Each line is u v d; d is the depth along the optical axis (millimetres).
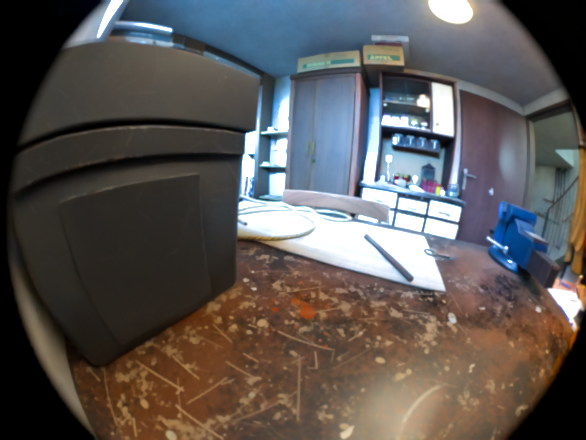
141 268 94
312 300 190
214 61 95
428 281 214
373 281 226
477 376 66
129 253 84
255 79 137
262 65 1669
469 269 241
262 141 2211
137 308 91
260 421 67
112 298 71
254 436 55
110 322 67
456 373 80
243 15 741
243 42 1143
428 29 596
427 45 800
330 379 102
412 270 244
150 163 87
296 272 242
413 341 128
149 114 72
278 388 93
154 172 92
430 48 821
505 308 127
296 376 104
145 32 343
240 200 606
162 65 63
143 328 95
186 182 115
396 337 136
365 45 1046
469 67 768
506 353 67
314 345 133
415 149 1506
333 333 146
